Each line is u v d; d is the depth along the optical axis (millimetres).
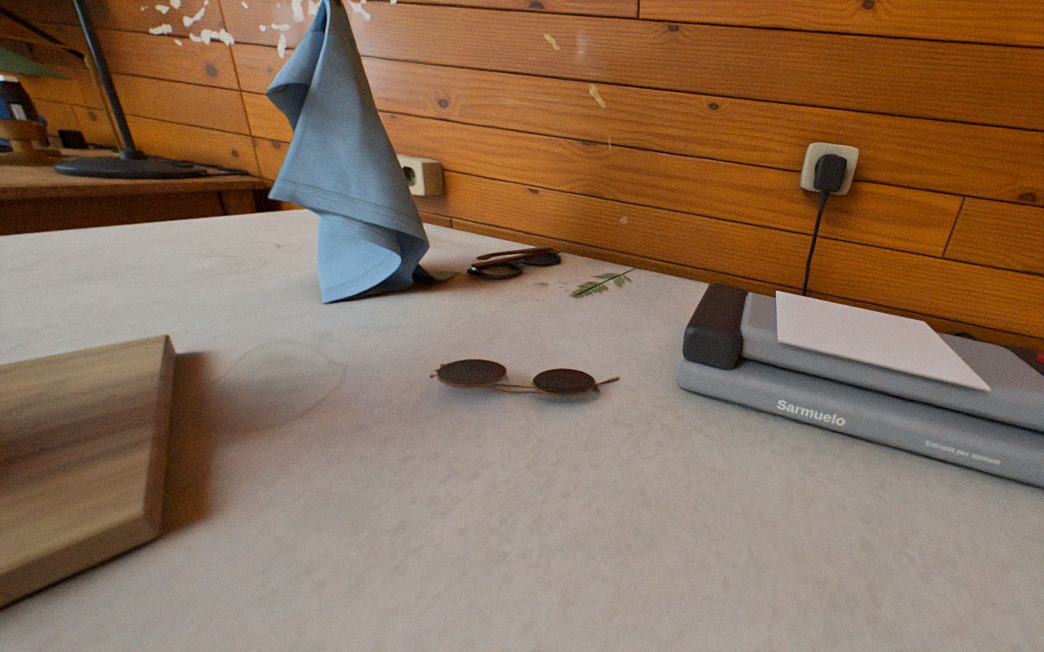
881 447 265
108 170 579
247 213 735
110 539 141
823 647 148
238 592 139
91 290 316
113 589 135
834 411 259
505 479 200
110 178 583
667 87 514
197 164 763
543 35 536
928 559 189
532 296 428
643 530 183
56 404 186
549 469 209
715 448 242
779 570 174
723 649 143
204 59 711
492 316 370
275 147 730
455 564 158
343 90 316
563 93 554
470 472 201
